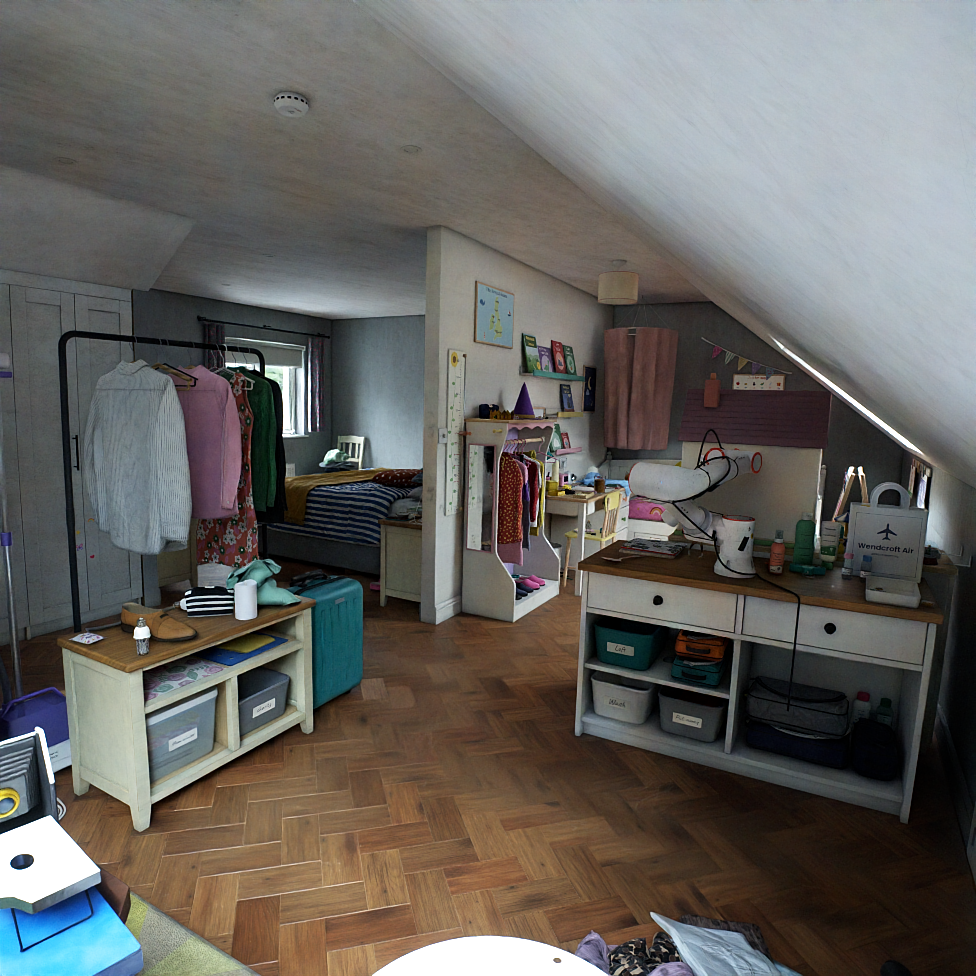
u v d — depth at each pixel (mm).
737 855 1940
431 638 3718
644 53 374
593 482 5251
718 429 2813
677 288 5376
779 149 366
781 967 1510
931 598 2143
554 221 3518
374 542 4761
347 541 4974
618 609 2515
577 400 5743
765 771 2338
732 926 1651
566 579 5061
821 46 221
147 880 1761
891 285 475
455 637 3745
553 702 2953
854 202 358
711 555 2718
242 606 2290
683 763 2459
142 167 2781
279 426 2922
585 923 1668
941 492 3265
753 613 2271
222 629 2195
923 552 2316
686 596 2381
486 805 2172
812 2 199
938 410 996
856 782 2189
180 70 1930
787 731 2350
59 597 3593
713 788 2295
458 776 2340
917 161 252
